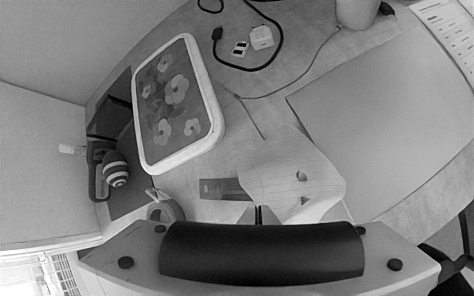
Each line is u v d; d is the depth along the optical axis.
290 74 0.269
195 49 0.299
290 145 0.208
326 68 0.248
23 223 0.227
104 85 0.505
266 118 0.276
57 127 0.428
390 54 0.192
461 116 0.135
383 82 0.196
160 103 0.310
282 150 0.206
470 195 0.124
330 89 0.227
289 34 0.278
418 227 0.163
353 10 0.192
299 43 0.269
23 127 0.305
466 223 0.161
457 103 0.139
